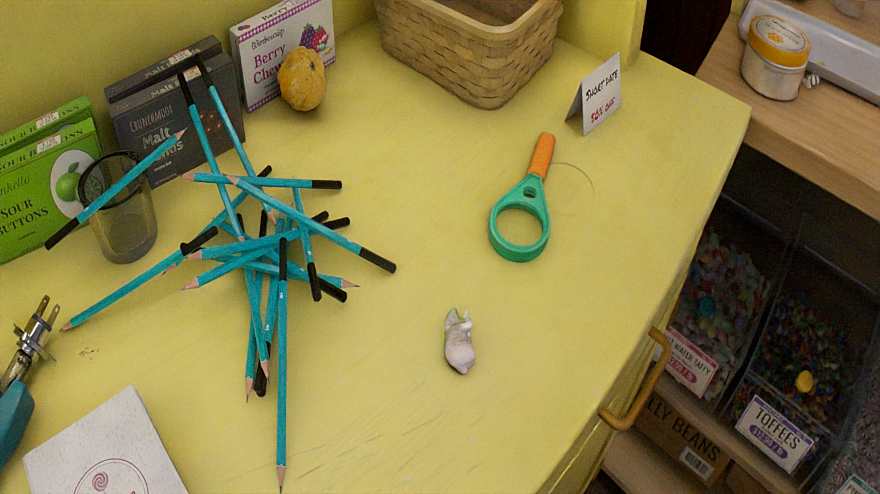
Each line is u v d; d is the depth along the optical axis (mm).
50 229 524
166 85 564
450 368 345
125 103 549
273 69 664
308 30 679
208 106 581
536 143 508
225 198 488
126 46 614
